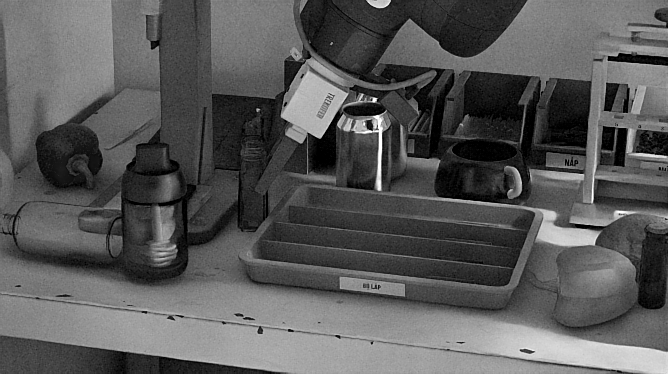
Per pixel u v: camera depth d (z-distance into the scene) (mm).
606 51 1809
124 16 2353
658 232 1649
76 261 1768
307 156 2019
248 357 1646
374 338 1601
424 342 1592
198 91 1902
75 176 1966
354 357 1614
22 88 2085
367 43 1745
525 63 2224
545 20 2195
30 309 1693
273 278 1708
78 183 1974
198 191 1893
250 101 2291
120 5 2348
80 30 2251
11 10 2030
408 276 1729
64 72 2211
